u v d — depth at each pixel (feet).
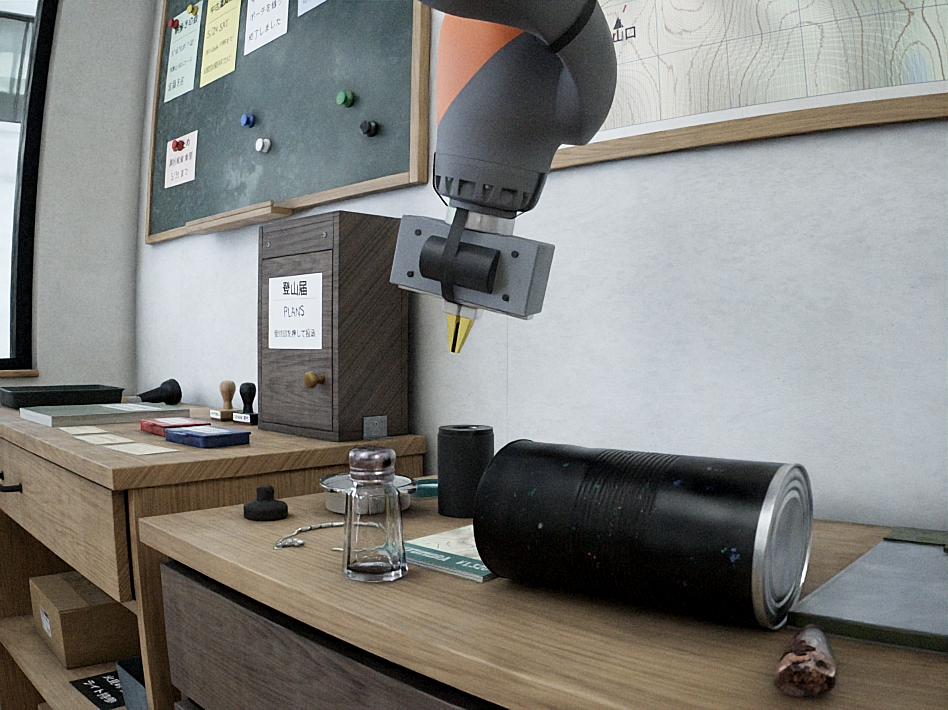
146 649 2.562
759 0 2.482
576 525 1.560
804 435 2.439
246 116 4.541
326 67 4.088
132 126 5.815
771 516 1.335
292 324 3.525
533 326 3.200
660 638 1.422
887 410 2.251
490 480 1.725
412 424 3.691
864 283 2.300
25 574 4.974
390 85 3.726
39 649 4.366
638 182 2.859
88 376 5.608
